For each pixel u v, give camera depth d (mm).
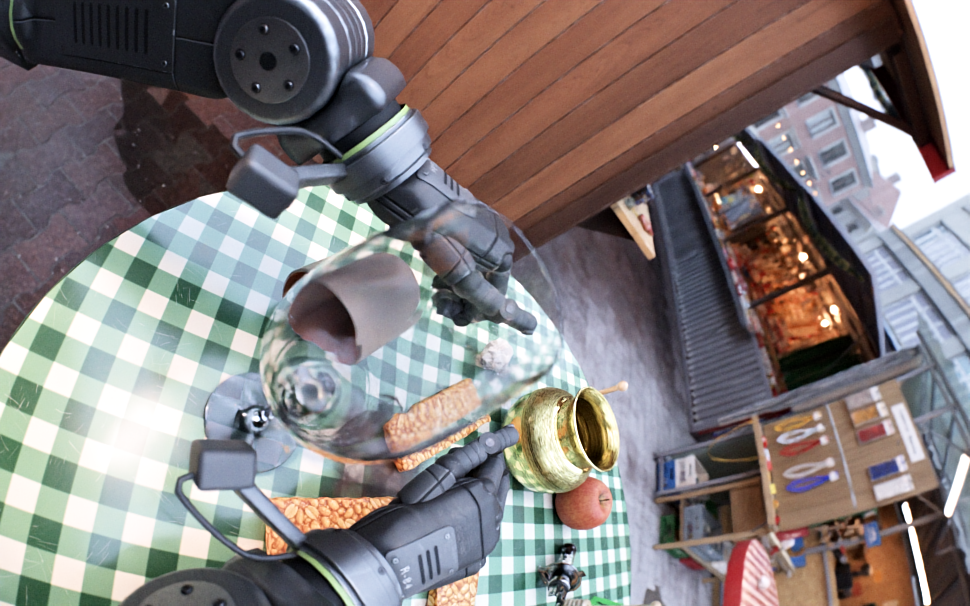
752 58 1048
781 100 1087
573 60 1234
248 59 154
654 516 2761
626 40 1144
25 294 763
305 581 139
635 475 2780
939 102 756
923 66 750
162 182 1201
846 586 2787
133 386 202
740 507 2349
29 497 132
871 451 1832
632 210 1709
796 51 978
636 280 4586
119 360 200
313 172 172
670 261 6355
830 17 865
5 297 715
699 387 4353
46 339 169
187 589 113
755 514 2234
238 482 142
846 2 813
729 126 1206
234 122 1518
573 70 1258
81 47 145
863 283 2715
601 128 1364
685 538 2492
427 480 211
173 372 224
